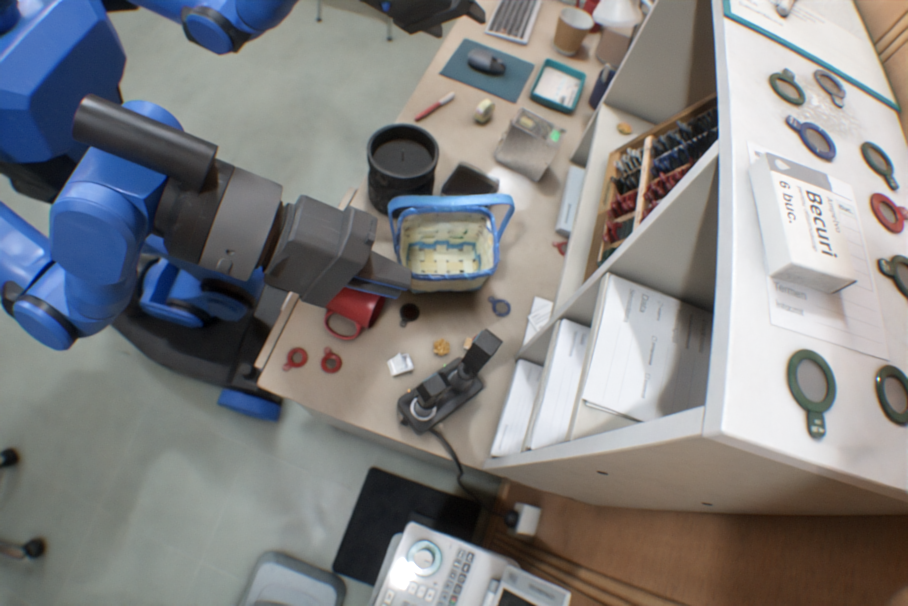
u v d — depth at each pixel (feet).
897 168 1.064
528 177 3.427
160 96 6.311
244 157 6.047
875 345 0.789
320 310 2.782
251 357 4.309
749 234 0.847
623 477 1.338
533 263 3.127
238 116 6.327
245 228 1.058
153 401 4.616
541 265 3.130
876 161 1.053
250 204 1.064
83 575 3.772
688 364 1.515
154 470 4.335
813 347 0.763
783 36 1.212
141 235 1.002
